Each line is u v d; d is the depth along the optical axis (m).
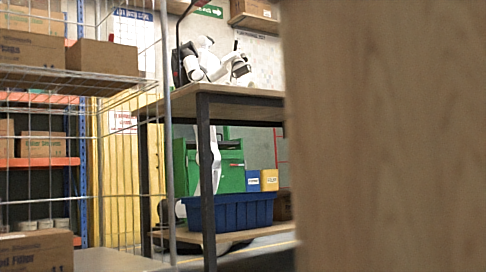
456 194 0.391
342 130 0.499
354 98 0.486
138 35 4.105
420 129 0.420
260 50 5.030
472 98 0.381
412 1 0.430
